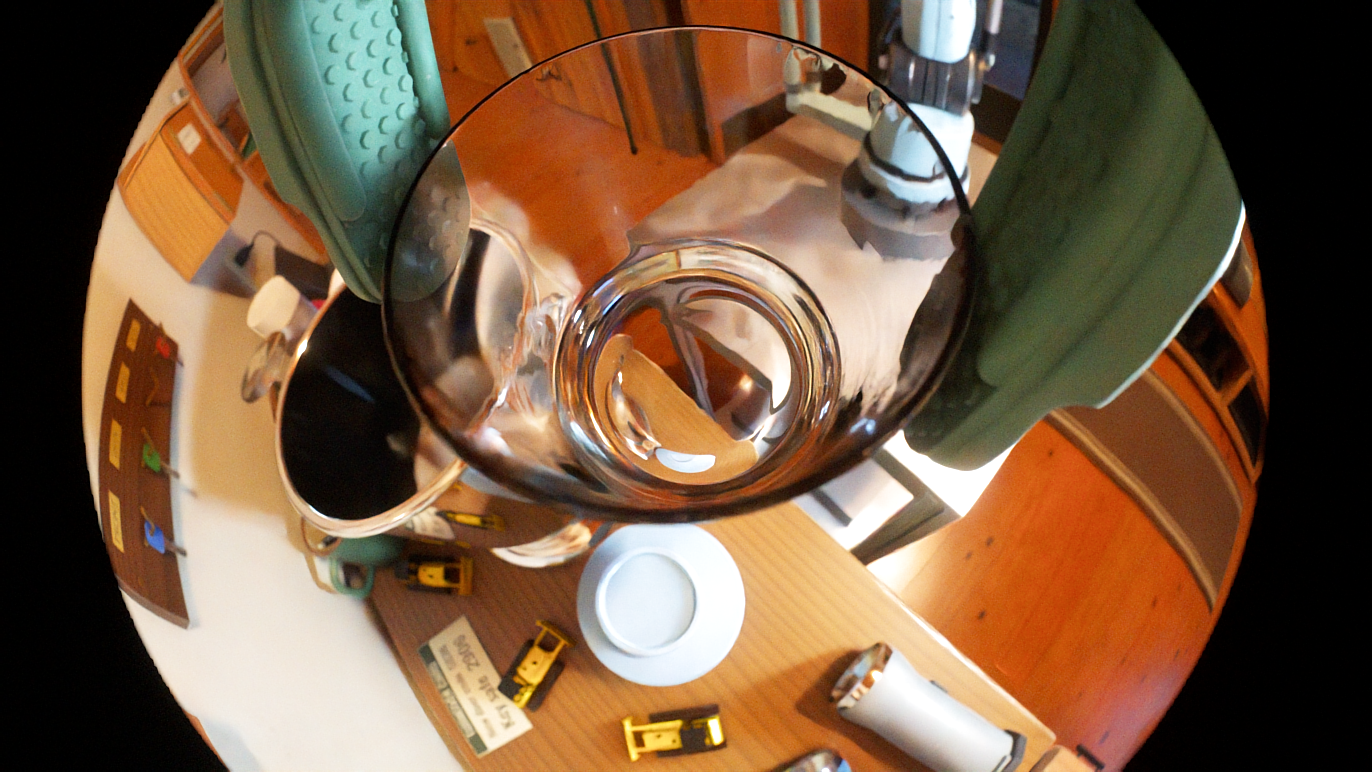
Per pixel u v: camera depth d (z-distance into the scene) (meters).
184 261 0.384
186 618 0.153
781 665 0.327
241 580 0.263
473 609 0.395
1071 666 0.812
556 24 1.815
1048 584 0.957
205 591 0.206
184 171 0.315
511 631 0.379
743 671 0.331
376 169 0.057
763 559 0.372
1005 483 1.127
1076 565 0.951
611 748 0.315
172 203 0.320
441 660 0.371
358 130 0.050
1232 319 0.663
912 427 0.064
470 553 0.423
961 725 0.227
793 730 0.298
